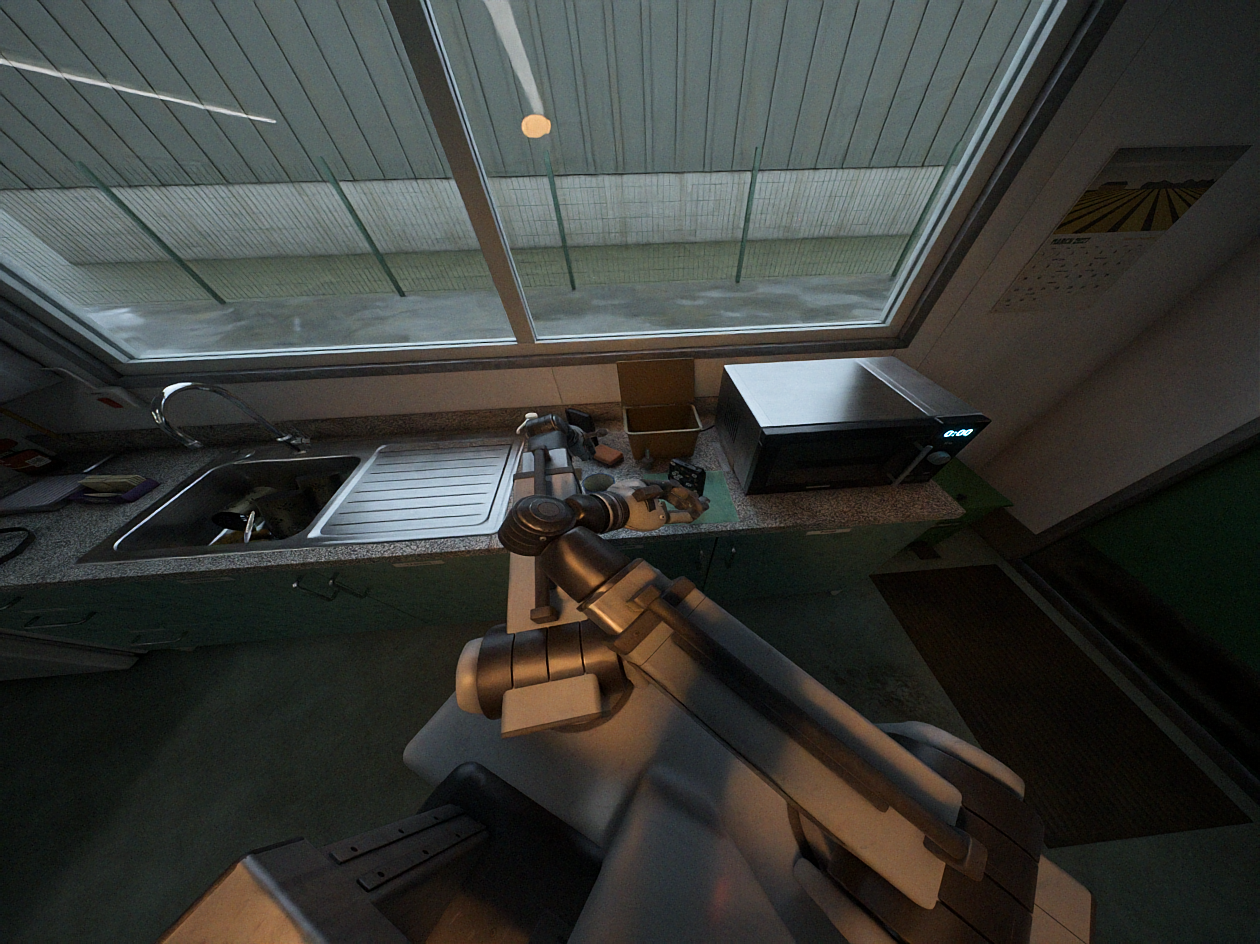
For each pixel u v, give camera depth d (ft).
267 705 4.249
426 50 1.942
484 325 14.601
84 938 2.967
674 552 3.305
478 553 2.847
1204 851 3.220
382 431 4.016
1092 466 4.397
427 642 4.784
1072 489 4.626
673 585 1.030
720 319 14.622
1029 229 2.900
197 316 16.299
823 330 3.567
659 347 3.566
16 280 2.735
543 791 1.265
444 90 2.064
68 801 3.625
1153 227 2.952
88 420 3.624
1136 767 3.659
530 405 3.957
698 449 3.721
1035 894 0.779
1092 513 4.438
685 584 1.034
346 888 0.679
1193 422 3.569
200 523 3.452
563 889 1.074
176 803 3.598
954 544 5.844
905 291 3.329
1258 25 2.088
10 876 3.240
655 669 0.894
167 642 3.822
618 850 0.476
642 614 0.965
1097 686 4.225
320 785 3.683
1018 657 4.488
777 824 1.191
